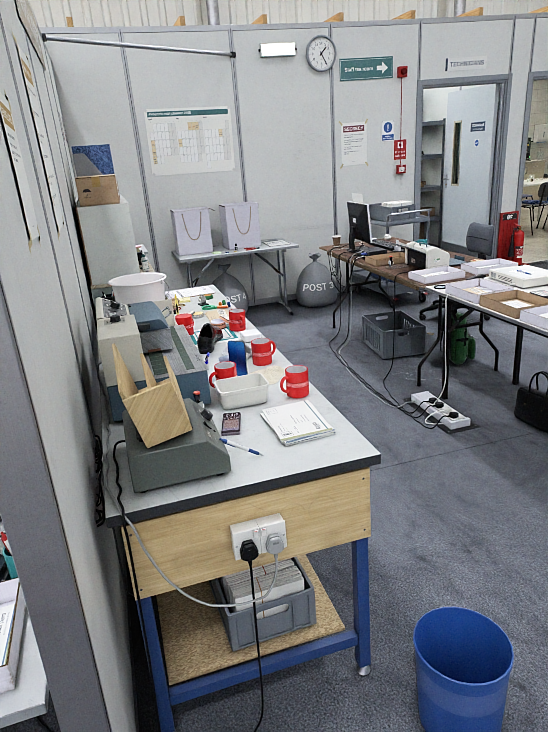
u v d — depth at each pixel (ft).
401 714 5.827
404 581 7.503
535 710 5.786
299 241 20.760
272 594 5.964
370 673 6.278
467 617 5.766
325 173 20.216
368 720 5.792
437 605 7.094
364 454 5.225
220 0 32.101
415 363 14.553
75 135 17.575
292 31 18.403
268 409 6.146
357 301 20.514
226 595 6.302
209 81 18.165
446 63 20.182
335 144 19.984
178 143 18.468
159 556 4.927
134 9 31.066
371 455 5.200
